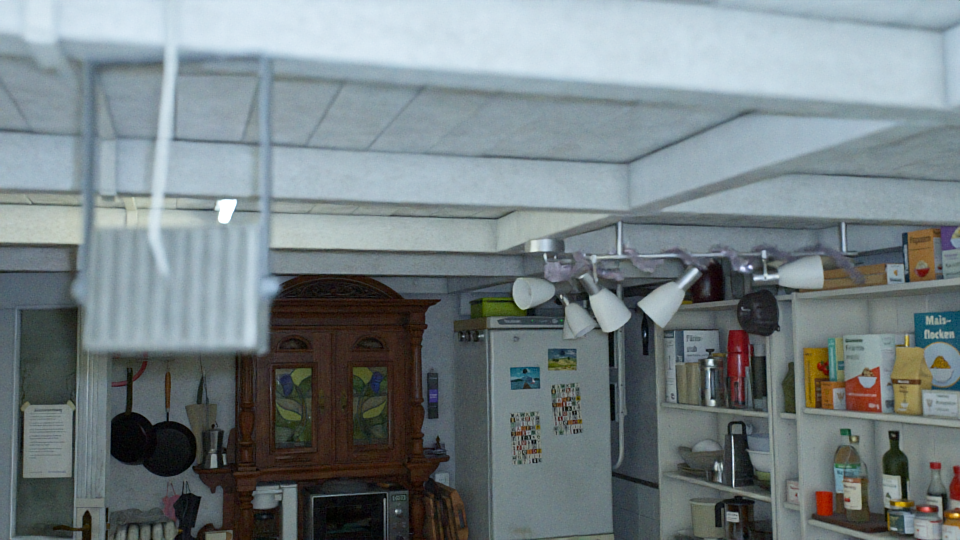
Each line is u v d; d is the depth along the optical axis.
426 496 4.450
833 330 3.058
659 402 3.897
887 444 3.016
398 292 4.824
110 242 0.898
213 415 4.493
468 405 4.608
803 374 3.009
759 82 1.100
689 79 1.071
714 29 1.087
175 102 1.495
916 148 1.920
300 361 4.376
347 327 4.447
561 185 1.974
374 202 1.871
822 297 2.952
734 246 3.109
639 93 1.093
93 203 0.937
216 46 0.912
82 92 1.419
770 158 1.532
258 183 1.782
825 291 2.889
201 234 0.893
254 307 0.896
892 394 2.731
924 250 2.687
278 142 1.783
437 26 0.983
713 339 3.886
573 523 4.343
